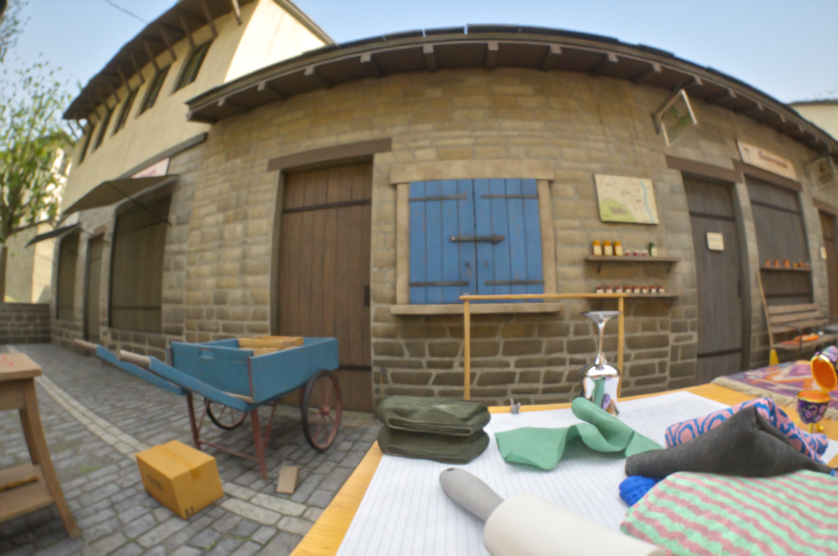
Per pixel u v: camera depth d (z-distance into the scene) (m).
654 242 2.176
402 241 2.392
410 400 0.348
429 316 2.393
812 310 1.792
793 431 0.109
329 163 2.646
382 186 2.491
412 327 2.404
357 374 2.584
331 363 2.099
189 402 1.371
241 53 3.033
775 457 0.093
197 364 1.315
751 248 1.993
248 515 0.969
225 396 1.109
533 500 0.154
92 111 3.674
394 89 2.528
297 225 2.722
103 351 0.842
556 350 2.255
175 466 0.897
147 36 2.571
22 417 0.401
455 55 2.231
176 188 2.854
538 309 2.171
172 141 2.951
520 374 2.284
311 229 2.700
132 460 1.073
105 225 3.135
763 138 1.947
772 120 1.680
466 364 1.654
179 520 0.778
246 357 1.271
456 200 2.326
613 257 2.132
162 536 0.642
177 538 0.672
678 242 2.139
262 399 1.281
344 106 2.587
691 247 2.117
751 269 1.989
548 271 2.240
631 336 2.174
